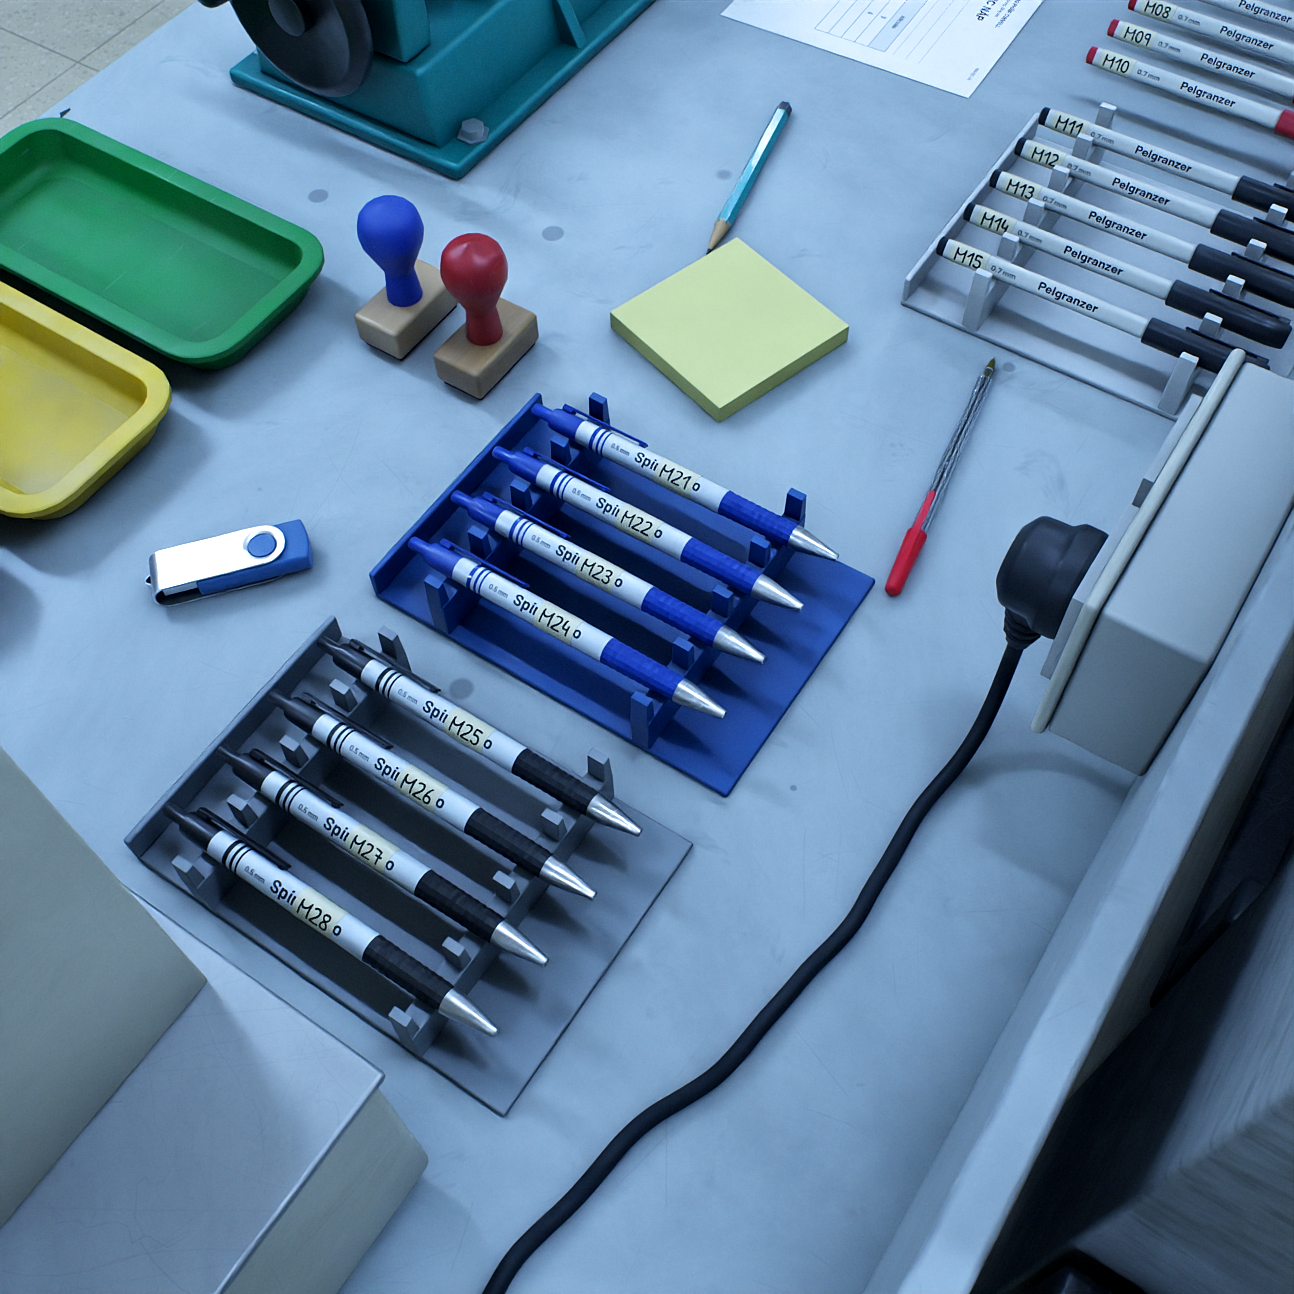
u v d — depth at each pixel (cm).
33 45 206.6
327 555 56.1
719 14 75.2
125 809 50.2
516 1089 44.1
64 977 29.5
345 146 70.0
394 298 60.7
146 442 58.9
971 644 53.0
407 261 58.5
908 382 60.3
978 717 49.6
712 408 59.0
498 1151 43.3
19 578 55.9
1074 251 60.2
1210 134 68.7
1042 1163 49.4
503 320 60.4
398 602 54.4
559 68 71.6
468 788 49.9
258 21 65.9
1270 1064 24.3
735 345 60.4
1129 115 69.7
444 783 50.0
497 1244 41.9
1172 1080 33.0
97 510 57.7
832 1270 41.2
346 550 56.2
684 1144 43.3
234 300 63.7
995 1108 28.2
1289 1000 25.5
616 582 51.2
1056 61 72.2
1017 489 56.9
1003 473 57.4
